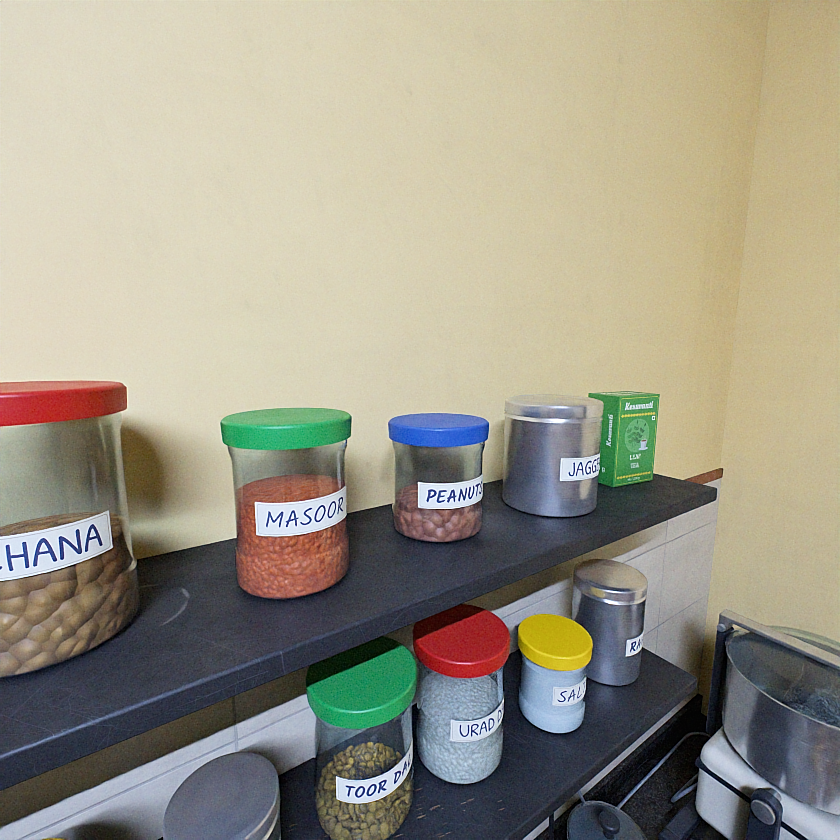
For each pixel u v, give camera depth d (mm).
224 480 450
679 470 992
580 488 512
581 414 497
